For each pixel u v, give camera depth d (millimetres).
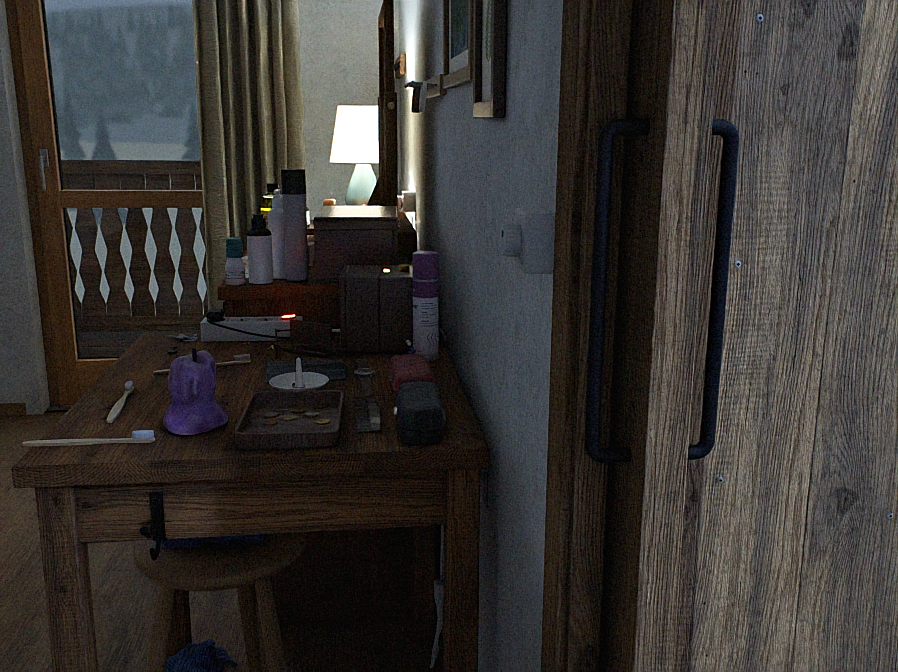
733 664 1082
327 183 3698
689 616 917
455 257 1837
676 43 709
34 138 3601
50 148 3616
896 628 1096
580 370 841
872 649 1099
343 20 3558
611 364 843
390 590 2215
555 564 912
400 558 2198
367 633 2185
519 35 1115
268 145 3486
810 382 1007
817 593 1072
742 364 992
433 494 1336
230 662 2053
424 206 2565
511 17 1166
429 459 1291
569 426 866
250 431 1349
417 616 2145
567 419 864
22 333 3699
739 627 1071
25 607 2302
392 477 1322
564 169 838
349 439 1329
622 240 842
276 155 3552
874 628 1093
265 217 2158
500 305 1296
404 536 2185
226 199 3469
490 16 1278
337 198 3717
